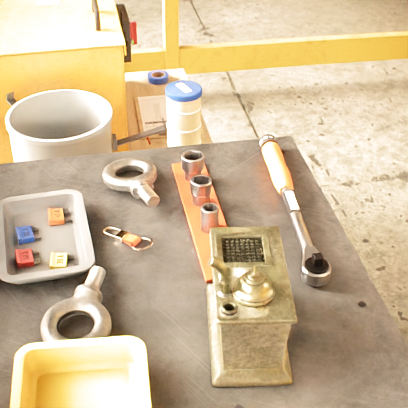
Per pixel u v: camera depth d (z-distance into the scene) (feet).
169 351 2.809
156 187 3.693
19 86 5.482
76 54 5.425
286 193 3.528
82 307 2.893
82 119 4.916
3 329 2.886
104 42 5.468
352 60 10.799
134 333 2.883
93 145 4.444
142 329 2.901
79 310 2.899
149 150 3.973
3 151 5.778
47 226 3.405
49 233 3.363
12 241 3.309
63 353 2.681
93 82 5.587
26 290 3.072
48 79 5.497
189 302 3.029
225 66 10.453
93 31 5.636
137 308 2.997
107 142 4.575
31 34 5.589
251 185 3.717
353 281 3.143
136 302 3.025
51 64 5.431
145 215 3.504
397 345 2.843
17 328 2.892
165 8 9.738
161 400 2.618
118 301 3.028
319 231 3.421
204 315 2.969
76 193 3.519
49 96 4.805
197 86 5.475
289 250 3.307
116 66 5.548
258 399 2.627
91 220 3.468
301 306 3.017
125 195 3.634
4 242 3.213
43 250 3.264
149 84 7.172
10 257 3.206
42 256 3.231
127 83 7.186
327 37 10.579
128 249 3.299
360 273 3.185
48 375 2.684
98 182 3.723
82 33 5.604
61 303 2.892
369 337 2.878
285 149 3.998
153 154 3.941
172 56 10.171
